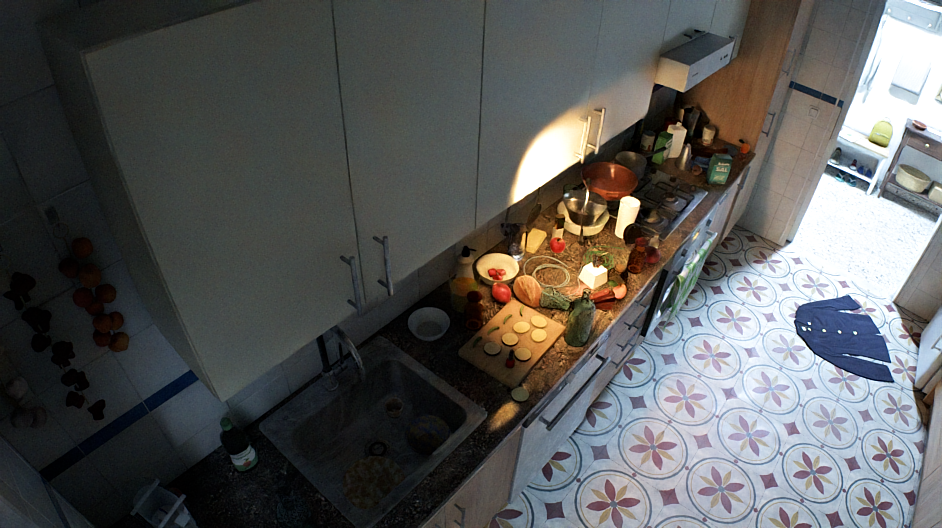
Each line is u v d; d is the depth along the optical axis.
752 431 2.704
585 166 2.670
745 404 2.841
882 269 3.826
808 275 3.725
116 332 1.127
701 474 2.513
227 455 1.533
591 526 2.313
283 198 0.944
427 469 1.541
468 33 1.120
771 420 2.756
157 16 0.681
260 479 1.483
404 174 1.174
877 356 3.107
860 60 3.047
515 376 1.795
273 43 0.784
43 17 0.736
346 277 1.178
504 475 2.004
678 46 2.127
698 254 2.650
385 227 1.206
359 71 0.944
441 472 1.540
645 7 1.719
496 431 1.655
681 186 2.804
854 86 3.157
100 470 1.228
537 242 2.356
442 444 1.610
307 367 1.742
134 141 0.681
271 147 0.874
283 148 0.894
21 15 0.706
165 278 0.818
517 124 1.437
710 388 2.926
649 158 3.032
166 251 0.799
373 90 0.992
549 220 2.517
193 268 0.855
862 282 3.690
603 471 2.529
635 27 1.727
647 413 2.793
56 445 1.093
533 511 2.366
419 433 1.808
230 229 0.882
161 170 0.734
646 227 2.480
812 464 2.535
